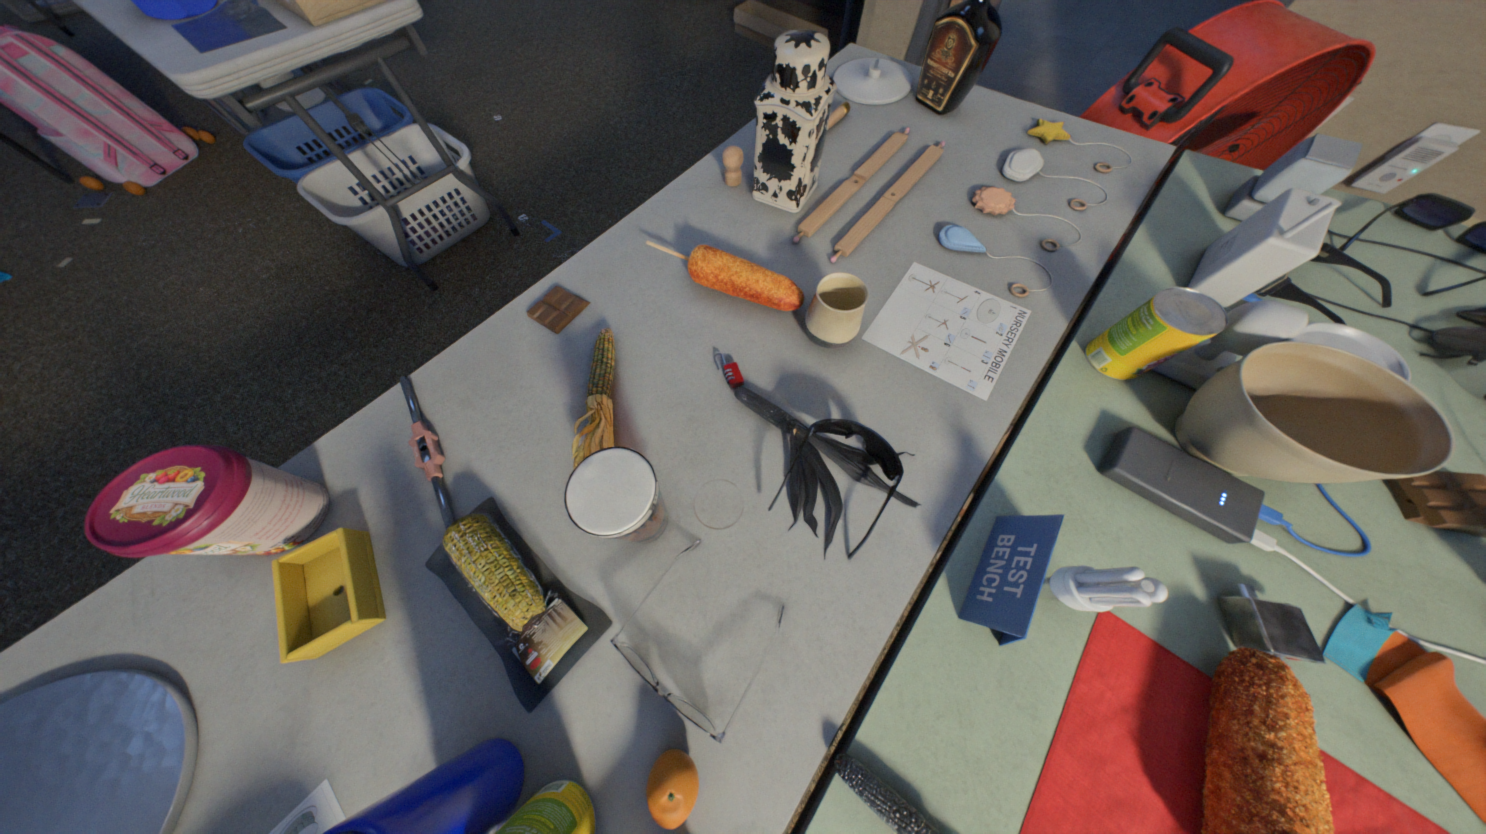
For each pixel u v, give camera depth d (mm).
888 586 454
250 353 1520
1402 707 398
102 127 1780
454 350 608
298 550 447
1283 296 585
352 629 424
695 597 451
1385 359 532
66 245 1763
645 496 350
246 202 1887
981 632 433
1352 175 1305
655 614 445
